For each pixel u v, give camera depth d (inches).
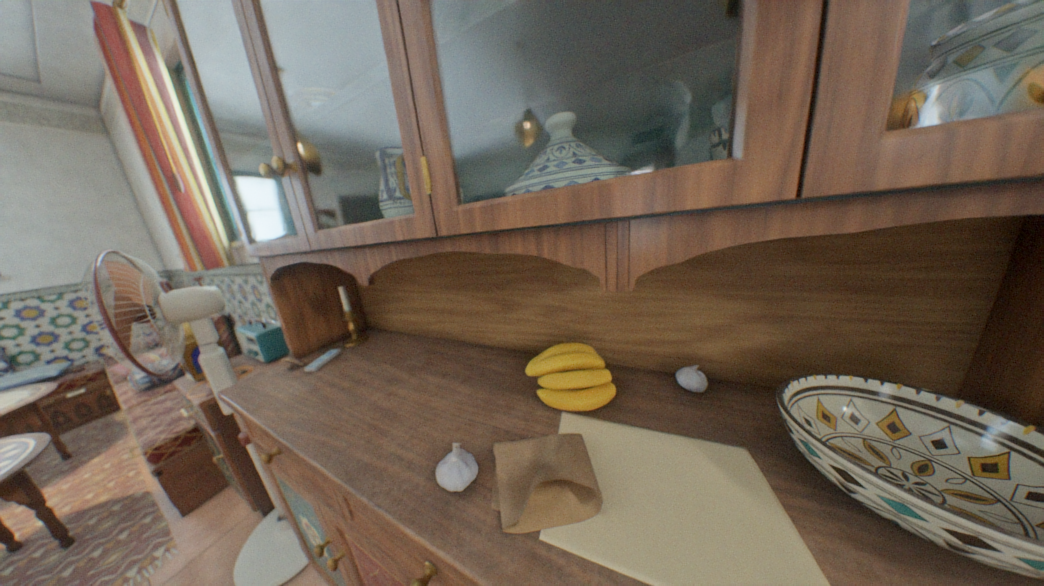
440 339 33.45
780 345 17.24
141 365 25.18
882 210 7.14
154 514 46.55
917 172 6.18
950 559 8.55
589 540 10.89
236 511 45.92
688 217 9.42
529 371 20.72
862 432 13.11
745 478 12.43
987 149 5.58
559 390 19.05
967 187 6.30
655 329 20.86
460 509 12.80
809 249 15.32
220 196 62.47
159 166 48.76
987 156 5.60
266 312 62.91
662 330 20.62
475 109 20.05
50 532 40.33
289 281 31.54
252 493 42.74
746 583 8.94
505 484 13.68
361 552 20.81
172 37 48.47
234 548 39.93
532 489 12.30
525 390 21.34
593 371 18.61
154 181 51.00
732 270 17.43
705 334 19.24
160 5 47.47
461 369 25.73
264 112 19.24
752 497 11.59
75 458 62.81
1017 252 11.55
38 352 81.77
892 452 12.12
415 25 11.56
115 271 27.34
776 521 10.57
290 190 20.43
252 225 26.76
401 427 18.87
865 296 14.67
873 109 6.26
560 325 24.90
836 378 14.05
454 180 13.16
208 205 56.19
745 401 17.17
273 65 17.61
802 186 7.29
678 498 12.01
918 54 11.68
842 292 15.11
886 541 9.36
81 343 89.23
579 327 24.01
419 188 14.05
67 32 61.36
